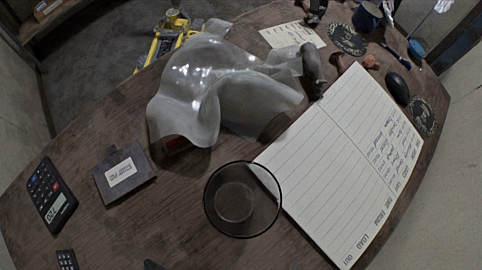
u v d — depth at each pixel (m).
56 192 0.329
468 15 0.697
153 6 1.517
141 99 0.413
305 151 0.377
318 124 0.396
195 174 0.373
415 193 0.372
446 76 0.661
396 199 0.356
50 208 0.317
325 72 0.454
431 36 1.302
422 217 0.308
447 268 0.156
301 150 0.378
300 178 0.363
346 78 0.435
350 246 0.326
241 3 1.550
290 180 0.362
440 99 0.469
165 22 1.214
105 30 1.430
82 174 0.360
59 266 0.296
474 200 0.186
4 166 0.520
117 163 0.355
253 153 0.388
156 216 0.347
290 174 0.365
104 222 0.336
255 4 1.554
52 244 0.310
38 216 0.324
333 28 0.502
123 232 0.334
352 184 0.360
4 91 0.696
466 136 0.312
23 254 0.289
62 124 1.172
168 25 1.269
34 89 1.096
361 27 0.502
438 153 0.407
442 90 0.484
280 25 0.492
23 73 0.994
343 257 0.320
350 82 0.432
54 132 1.124
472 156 0.254
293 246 0.339
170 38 1.191
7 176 0.515
